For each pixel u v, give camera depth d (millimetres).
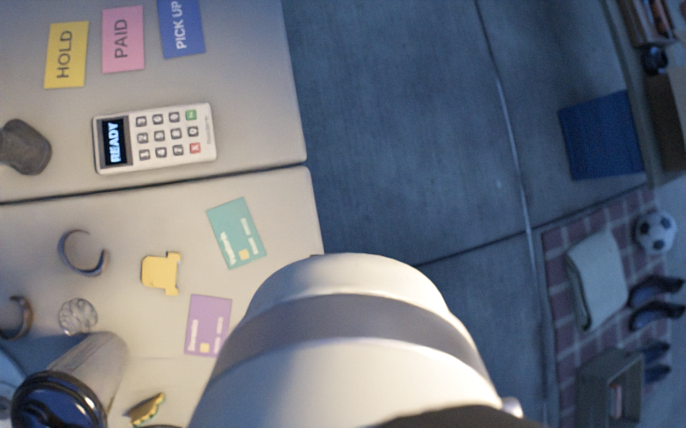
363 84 1413
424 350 72
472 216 1412
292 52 1376
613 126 1321
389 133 1399
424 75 1478
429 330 80
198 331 475
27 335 419
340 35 1431
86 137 492
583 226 1521
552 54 1672
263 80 563
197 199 511
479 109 1508
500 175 1474
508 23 1639
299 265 138
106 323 450
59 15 512
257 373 68
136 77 523
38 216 456
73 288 449
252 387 65
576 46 1729
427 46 1508
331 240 1279
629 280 1546
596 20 1817
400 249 1325
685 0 2111
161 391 446
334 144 1345
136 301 466
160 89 528
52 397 254
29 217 453
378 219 1328
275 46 577
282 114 560
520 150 1520
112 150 478
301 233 533
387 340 73
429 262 1344
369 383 60
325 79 1384
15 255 438
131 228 484
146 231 488
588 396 1283
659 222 1442
